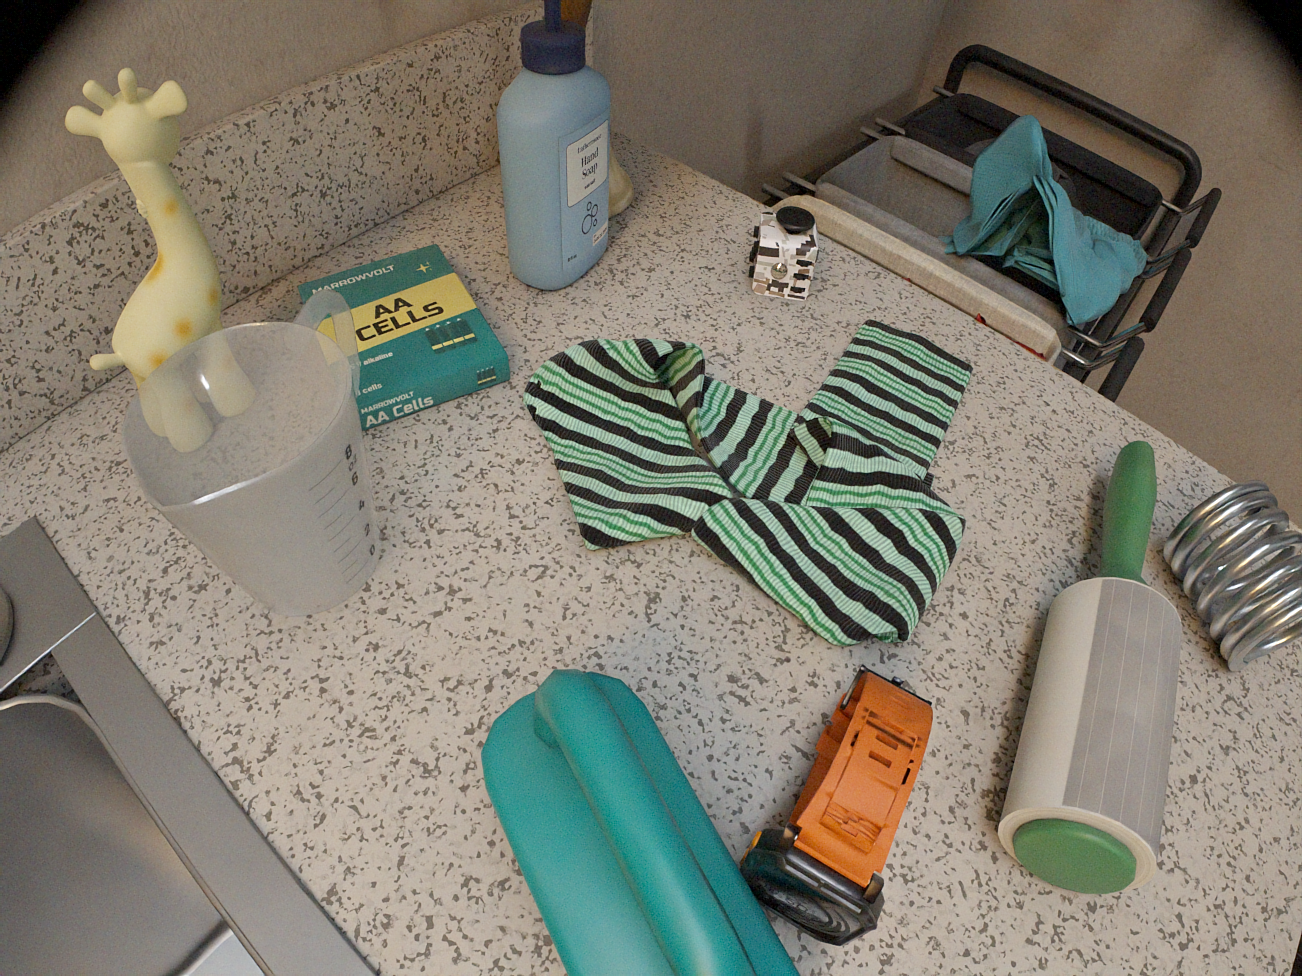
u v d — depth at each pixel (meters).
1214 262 0.891
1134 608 0.265
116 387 0.359
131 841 0.360
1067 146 0.880
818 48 0.749
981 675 0.306
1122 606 0.266
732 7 0.605
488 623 0.301
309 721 0.272
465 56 0.422
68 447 0.335
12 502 0.315
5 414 0.321
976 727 0.293
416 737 0.273
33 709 0.267
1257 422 0.971
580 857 0.217
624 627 0.305
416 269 0.397
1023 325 0.648
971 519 0.352
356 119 0.392
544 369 0.363
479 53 0.428
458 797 0.262
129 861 0.367
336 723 0.273
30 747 0.282
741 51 0.652
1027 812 0.238
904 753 0.200
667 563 0.324
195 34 0.308
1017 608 0.326
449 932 0.238
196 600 0.296
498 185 0.481
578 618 0.306
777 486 0.345
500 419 0.363
